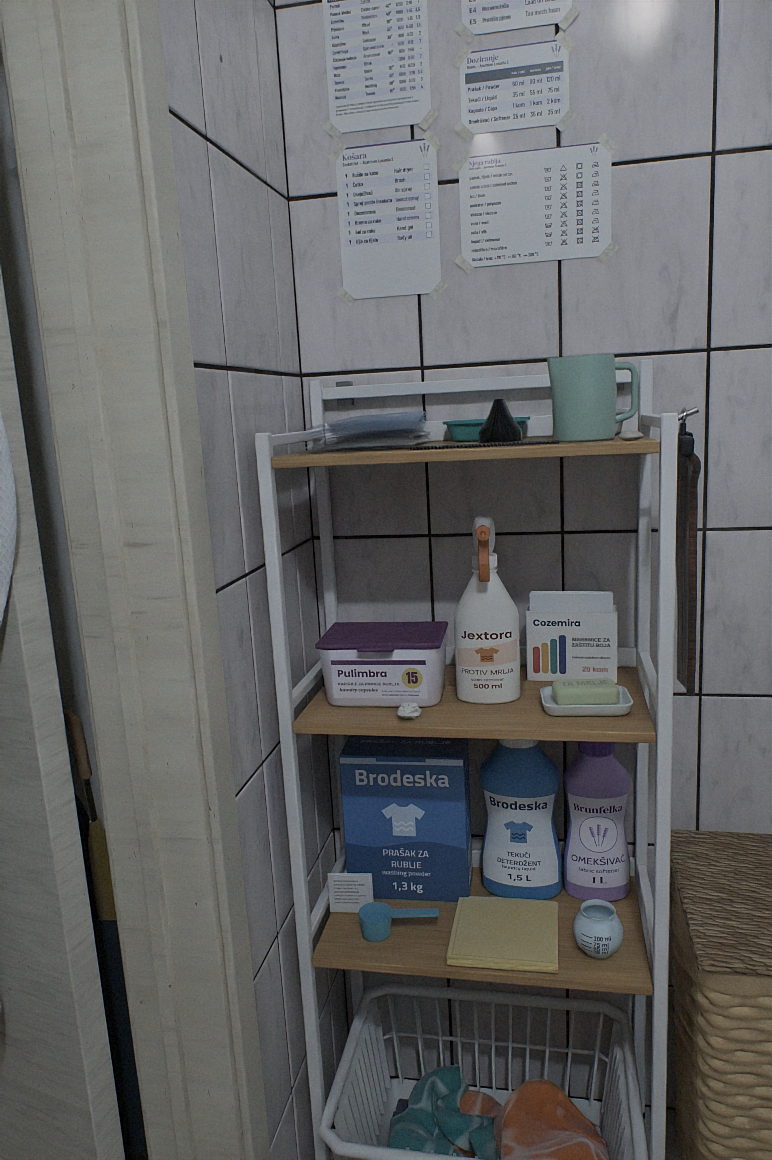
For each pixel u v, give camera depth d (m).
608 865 1.228
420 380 1.234
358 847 1.270
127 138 0.767
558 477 1.224
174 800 0.906
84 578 0.871
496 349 1.203
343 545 1.310
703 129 1.094
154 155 0.784
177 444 0.831
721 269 1.124
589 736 1.007
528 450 0.950
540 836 1.236
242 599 1.021
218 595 0.949
